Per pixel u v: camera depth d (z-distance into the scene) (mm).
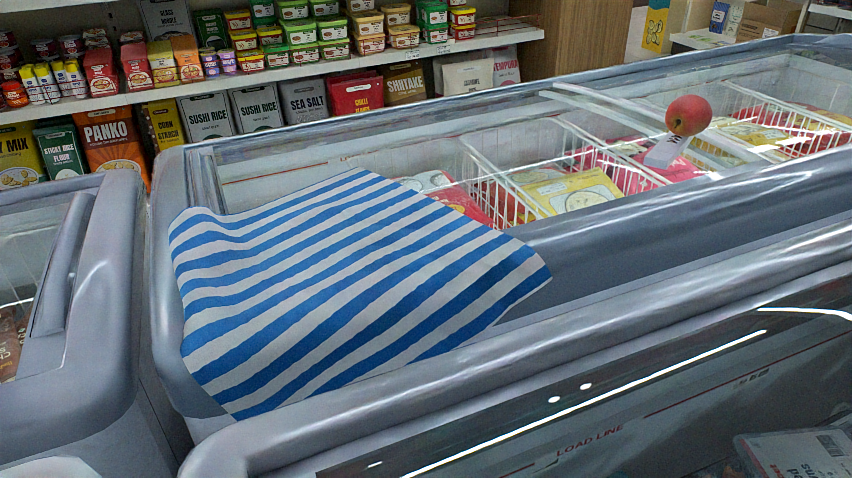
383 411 472
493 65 2601
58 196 968
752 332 624
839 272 627
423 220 721
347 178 834
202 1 2322
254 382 556
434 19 2404
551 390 528
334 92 2372
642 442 654
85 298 637
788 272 613
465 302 618
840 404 829
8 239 977
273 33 2262
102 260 702
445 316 615
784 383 730
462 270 628
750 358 651
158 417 685
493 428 523
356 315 583
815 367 743
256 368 553
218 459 437
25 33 2148
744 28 3601
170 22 2251
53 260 683
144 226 915
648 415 598
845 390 829
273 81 2411
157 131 2253
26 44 2167
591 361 532
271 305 585
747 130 1252
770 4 3613
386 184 809
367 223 720
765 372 686
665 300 572
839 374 788
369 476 486
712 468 692
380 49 2355
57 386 533
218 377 544
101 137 2192
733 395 688
